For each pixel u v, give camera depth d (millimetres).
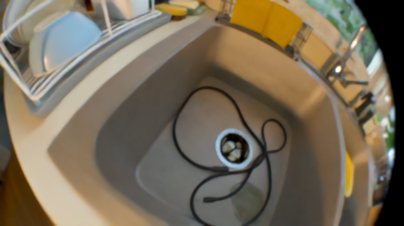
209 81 422
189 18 277
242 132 341
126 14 194
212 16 292
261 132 343
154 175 292
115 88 153
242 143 335
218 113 367
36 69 128
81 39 143
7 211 622
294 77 246
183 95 344
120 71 167
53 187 102
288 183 250
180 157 312
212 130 344
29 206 749
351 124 154
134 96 160
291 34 155
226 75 392
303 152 244
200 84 414
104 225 92
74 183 103
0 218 517
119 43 182
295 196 200
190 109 370
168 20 246
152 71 166
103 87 154
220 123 353
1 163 806
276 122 359
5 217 567
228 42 298
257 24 201
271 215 238
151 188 279
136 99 168
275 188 270
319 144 190
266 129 347
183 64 237
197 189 272
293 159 277
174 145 324
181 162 307
